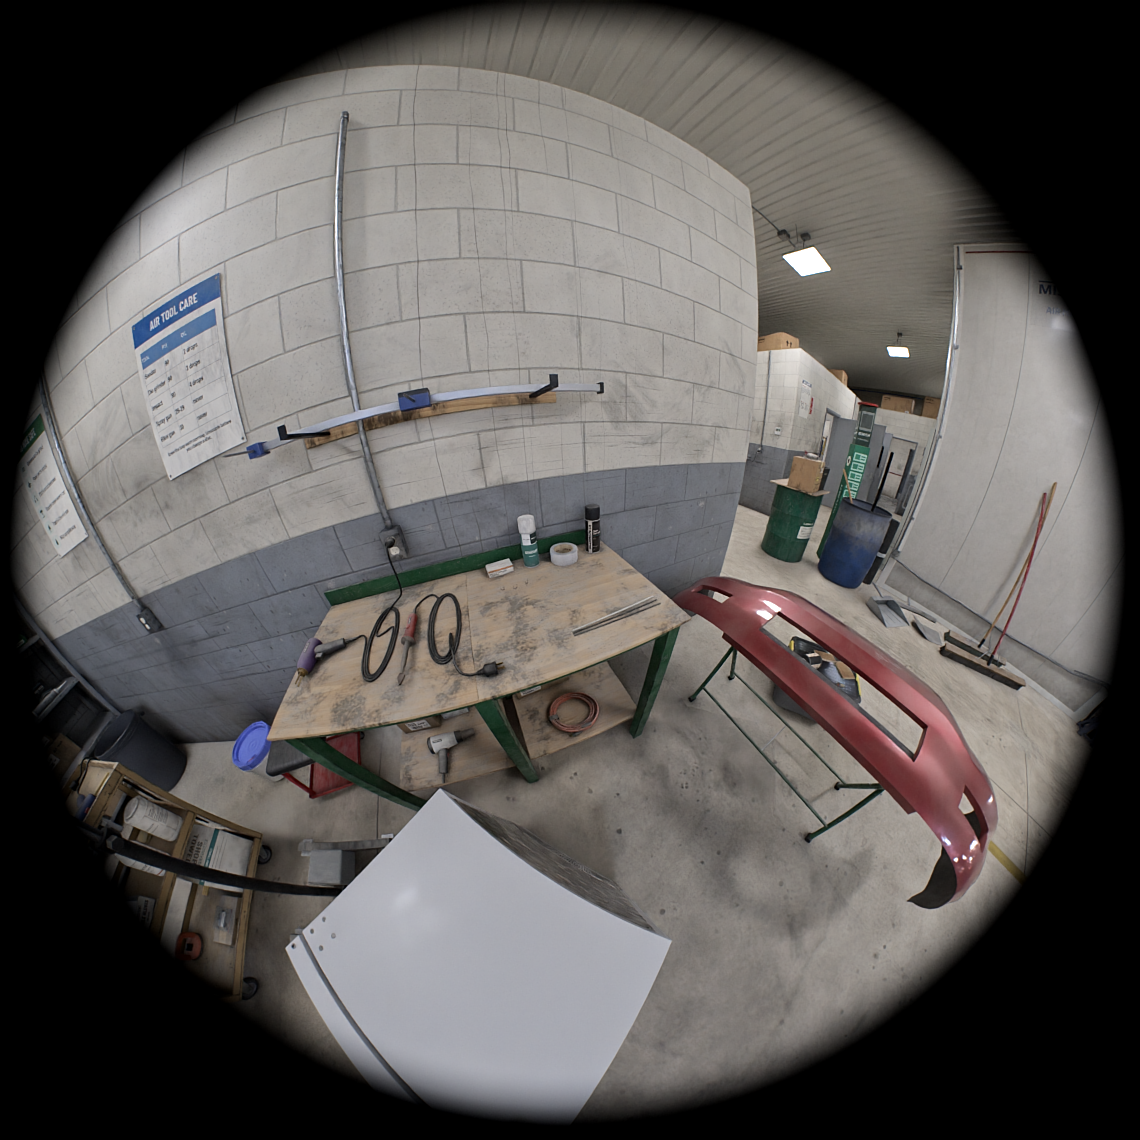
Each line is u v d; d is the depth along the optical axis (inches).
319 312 15.27
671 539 54.08
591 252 22.62
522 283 22.77
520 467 35.09
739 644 30.97
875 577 77.18
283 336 14.44
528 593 33.11
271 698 32.06
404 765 33.41
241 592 23.48
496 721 23.58
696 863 22.81
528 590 33.69
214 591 20.76
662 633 25.78
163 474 11.14
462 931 5.97
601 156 13.46
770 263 71.37
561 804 34.36
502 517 37.52
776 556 99.62
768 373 113.51
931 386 105.57
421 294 19.43
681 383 37.59
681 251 25.00
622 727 47.09
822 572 83.97
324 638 25.28
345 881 14.90
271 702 32.34
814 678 21.97
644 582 33.68
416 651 24.47
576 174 14.98
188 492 14.45
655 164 14.92
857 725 15.54
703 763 37.65
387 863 8.62
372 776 23.41
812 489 76.43
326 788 28.56
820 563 85.97
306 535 26.20
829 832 19.07
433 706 18.89
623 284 26.34
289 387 17.70
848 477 74.49
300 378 17.93
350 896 5.94
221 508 18.21
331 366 19.17
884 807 17.07
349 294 15.84
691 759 38.86
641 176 16.23
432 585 35.75
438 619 29.08
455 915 6.75
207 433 13.63
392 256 15.46
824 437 290.13
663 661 31.05
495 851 10.61
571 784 37.55
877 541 60.57
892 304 50.95
